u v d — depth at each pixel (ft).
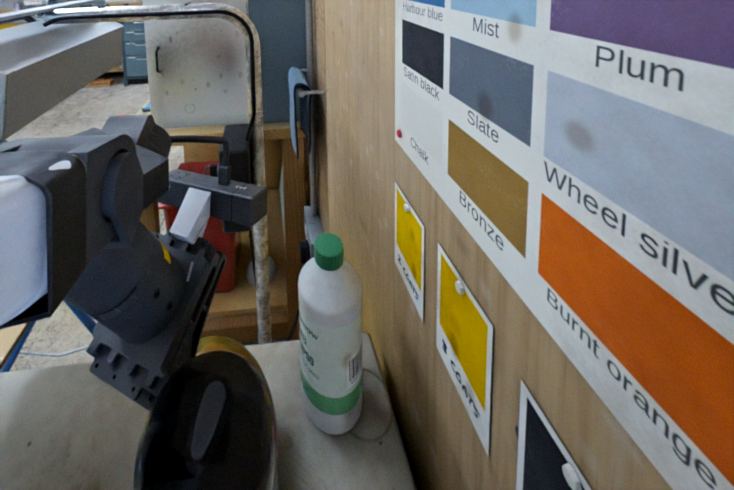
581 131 0.516
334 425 1.173
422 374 1.114
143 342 0.812
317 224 3.143
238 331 3.689
